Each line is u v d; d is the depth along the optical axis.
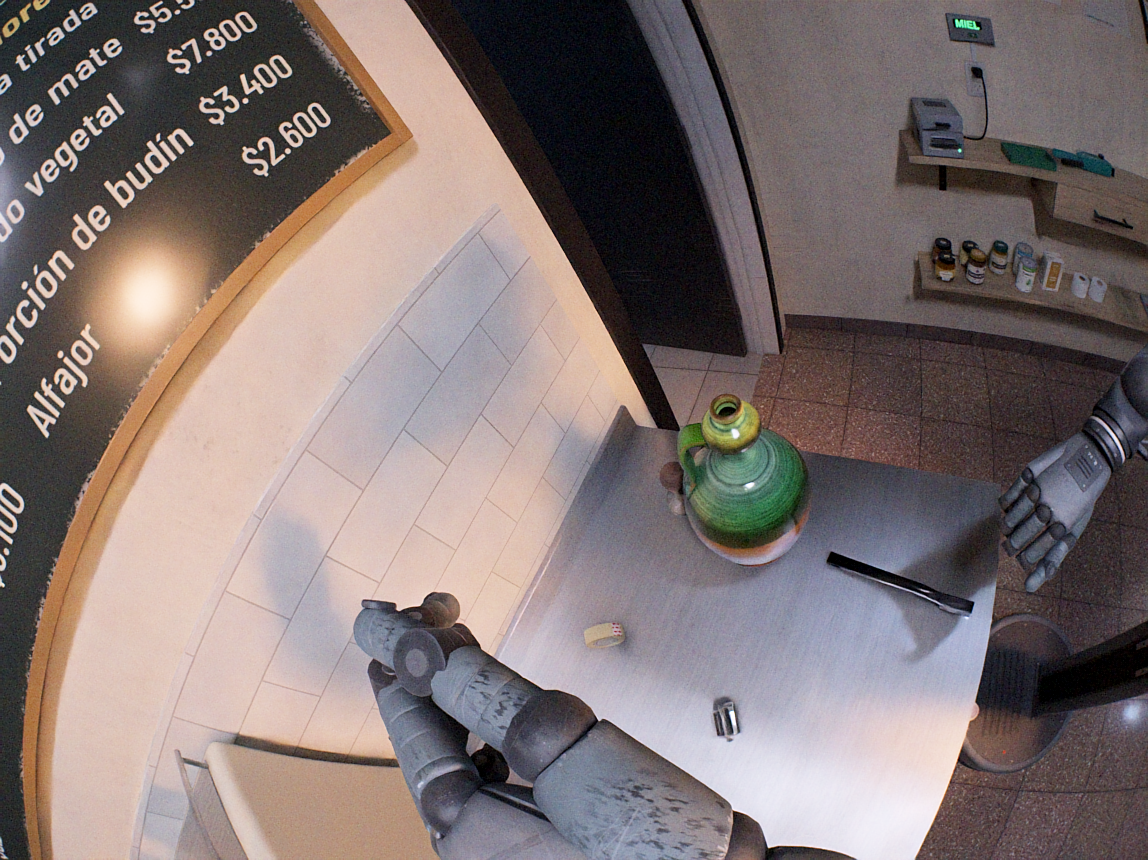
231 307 0.273
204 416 0.269
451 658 0.089
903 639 0.396
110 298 0.181
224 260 0.251
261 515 0.311
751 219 1.340
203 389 0.265
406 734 0.085
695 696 0.482
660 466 0.712
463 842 0.061
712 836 0.055
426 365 0.433
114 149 0.144
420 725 0.088
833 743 0.369
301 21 0.221
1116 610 0.556
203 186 0.218
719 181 1.261
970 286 1.031
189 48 0.155
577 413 0.654
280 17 0.204
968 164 0.713
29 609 0.125
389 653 0.094
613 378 0.737
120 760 0.172
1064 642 0.560
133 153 0.159
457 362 0.465
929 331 1.451
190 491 0.264
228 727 0.273
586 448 0.687
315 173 0.292
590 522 0.706
